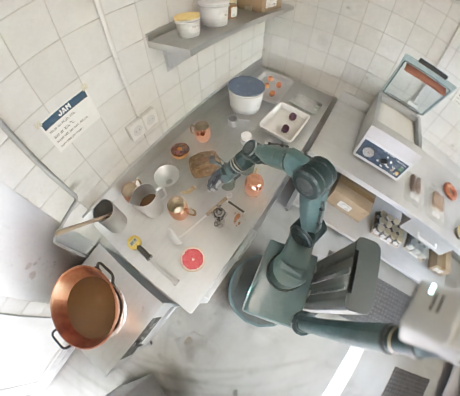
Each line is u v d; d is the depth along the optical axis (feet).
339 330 1.179
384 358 4.102
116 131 2.770
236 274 4.736
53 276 2.799
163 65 2.793
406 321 0.491
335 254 2.000
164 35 2.362
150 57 2.512
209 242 3.056
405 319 0.496
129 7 1.778
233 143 3.950
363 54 3.545
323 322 1.481
